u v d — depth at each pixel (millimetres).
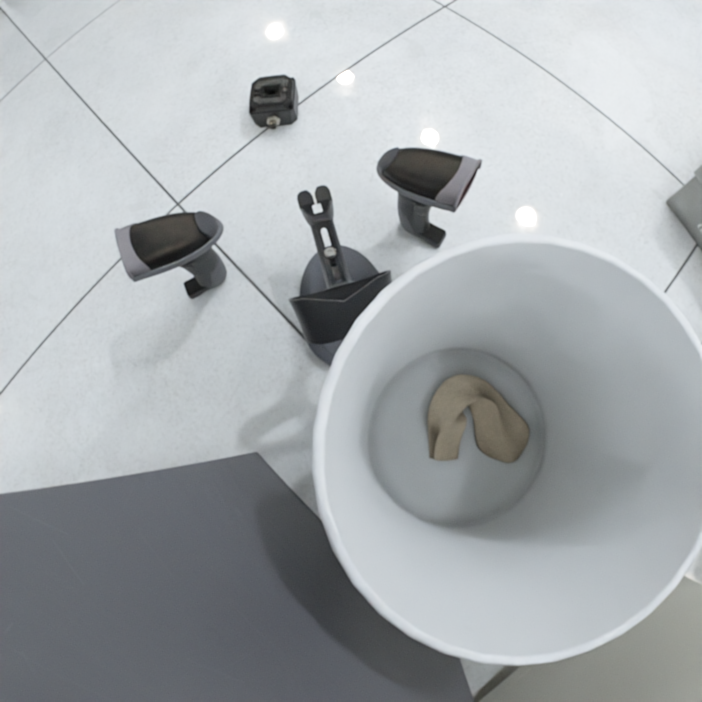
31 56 725
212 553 250
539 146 596
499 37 646
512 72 628
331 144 613
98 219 615
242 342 561
